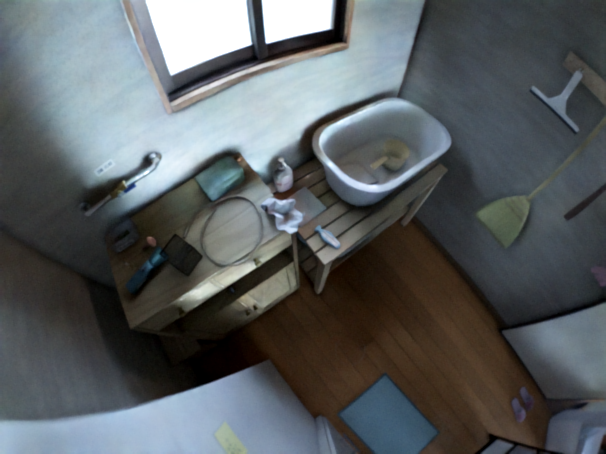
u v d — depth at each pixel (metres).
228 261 0.690
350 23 0.687
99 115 0.452
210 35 0.545
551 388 0.992
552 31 0.406
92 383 0.481
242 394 0.553
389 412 1.187
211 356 1.347
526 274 1.063
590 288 0.675
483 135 0.957
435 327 1.435
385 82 1.097
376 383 1.279
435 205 1.514
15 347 0.272
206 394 0.387
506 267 1.188
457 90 0.942
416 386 1.261
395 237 1.744
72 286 0.652
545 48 0.474
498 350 1.321
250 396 0.594
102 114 0.457
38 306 0.430
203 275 0.668
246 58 0.668
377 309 1.504
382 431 1.129
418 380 1.278
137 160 0.634
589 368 0.669
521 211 0.898
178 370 1.072
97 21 0.285
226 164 0.781
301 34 0.673
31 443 0.050
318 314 1.491
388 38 0.852
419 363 1.330
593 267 0.642
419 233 1.760
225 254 0.699
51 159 0.416
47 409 0.262
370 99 1.142
